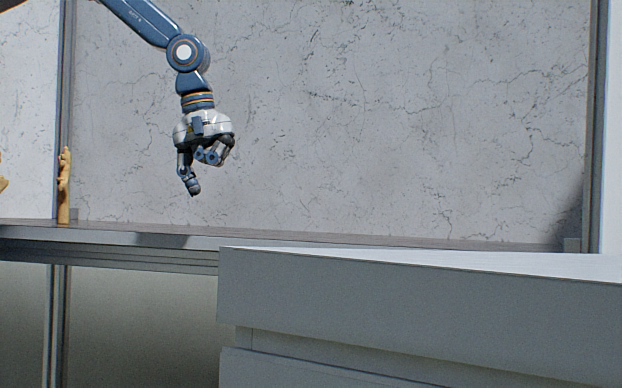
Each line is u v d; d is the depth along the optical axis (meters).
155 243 3.245
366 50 3.840
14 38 4.161
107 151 4.234
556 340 0.892
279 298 1.123
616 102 2.786
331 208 3.882
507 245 3.320
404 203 3.781
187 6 4.111
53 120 4.282
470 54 3.700
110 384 4.539
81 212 4.275
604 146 2.761
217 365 4.361
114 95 4.226
